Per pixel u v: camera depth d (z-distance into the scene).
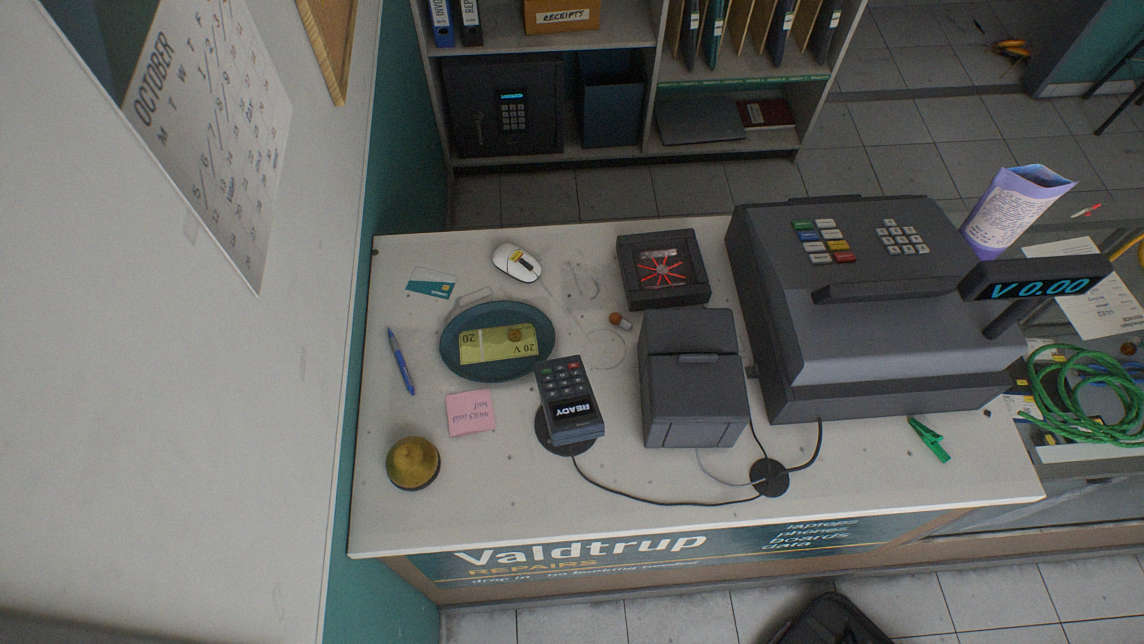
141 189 0.536
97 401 0.466
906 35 3.097
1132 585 1.888
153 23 0.563
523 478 1.057
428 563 1.246
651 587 1.756
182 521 0.564
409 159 1.764
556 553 1.266
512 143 2.481
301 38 0.956
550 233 1.302
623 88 2.323
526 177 2.627
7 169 0.399
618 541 1.218
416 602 1.482
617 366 1.159
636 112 2.426
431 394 1.127
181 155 0.594
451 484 1.050
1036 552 1.815
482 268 1.259
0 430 0.381
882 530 1.343
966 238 1.263
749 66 2.302
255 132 0.761
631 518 1.027
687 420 0.973
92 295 0.468
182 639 0.552
